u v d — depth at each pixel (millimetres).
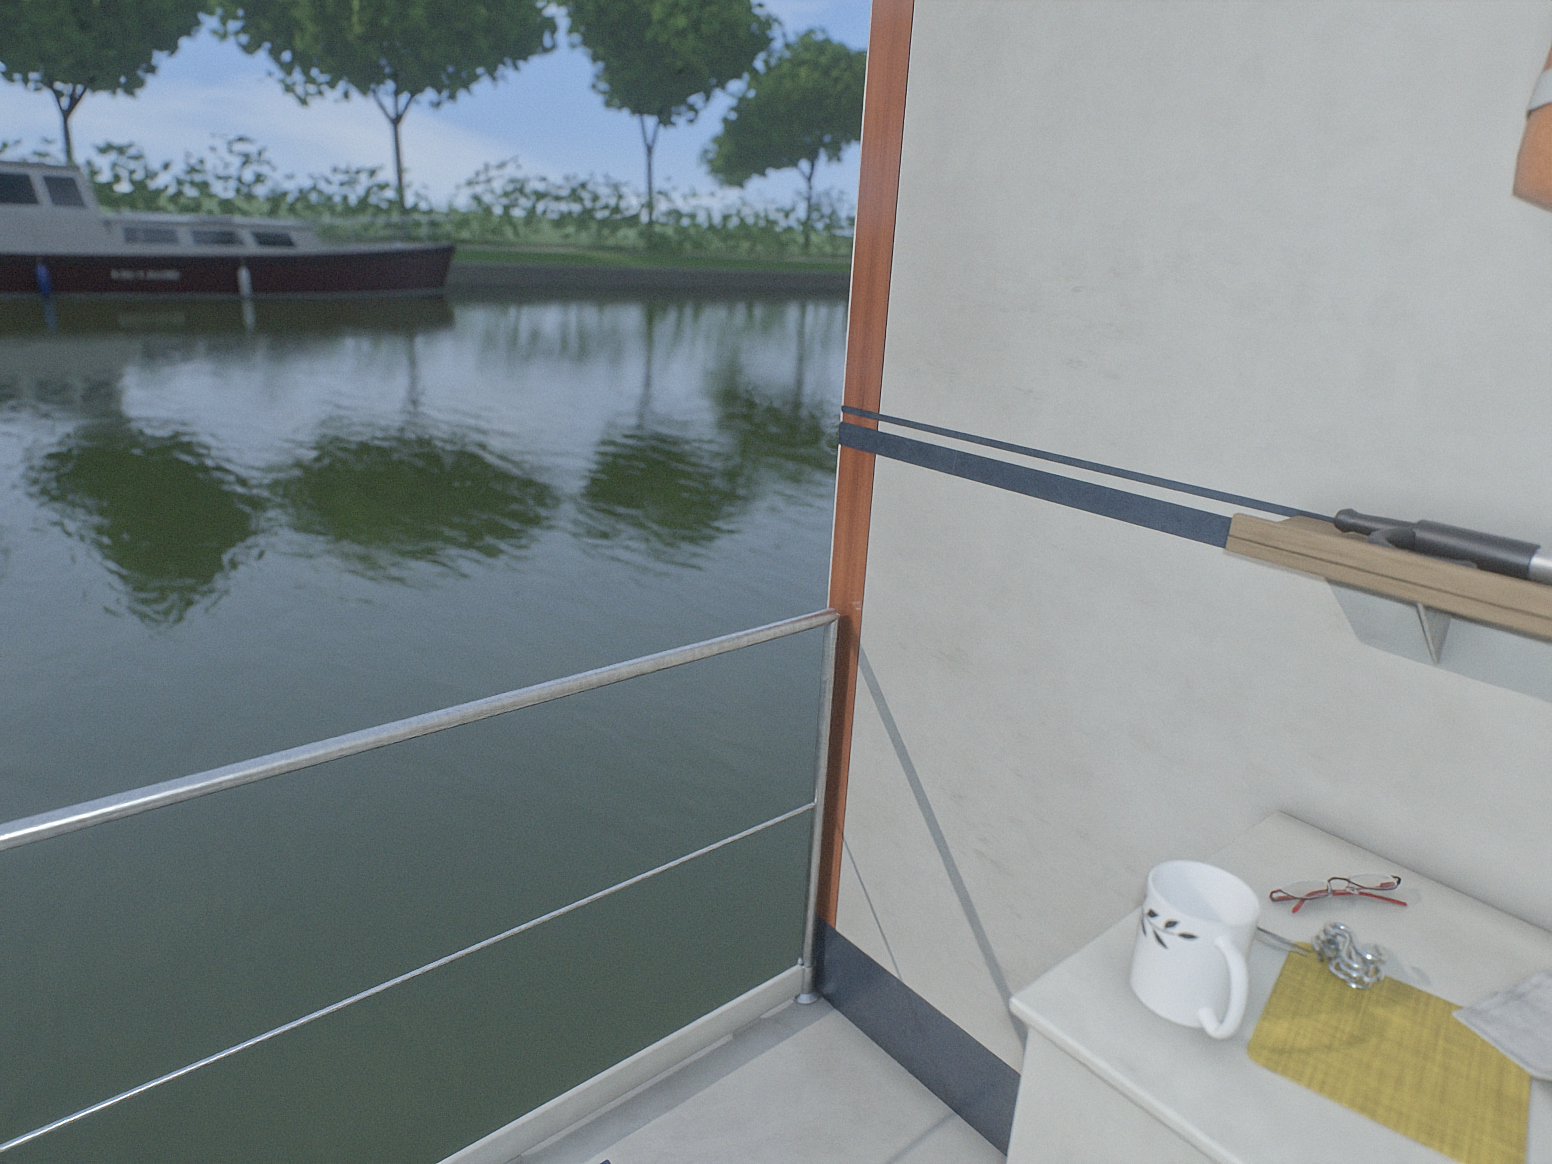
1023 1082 808
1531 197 756
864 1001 1701
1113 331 1130
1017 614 1305
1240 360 1026
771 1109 1558
